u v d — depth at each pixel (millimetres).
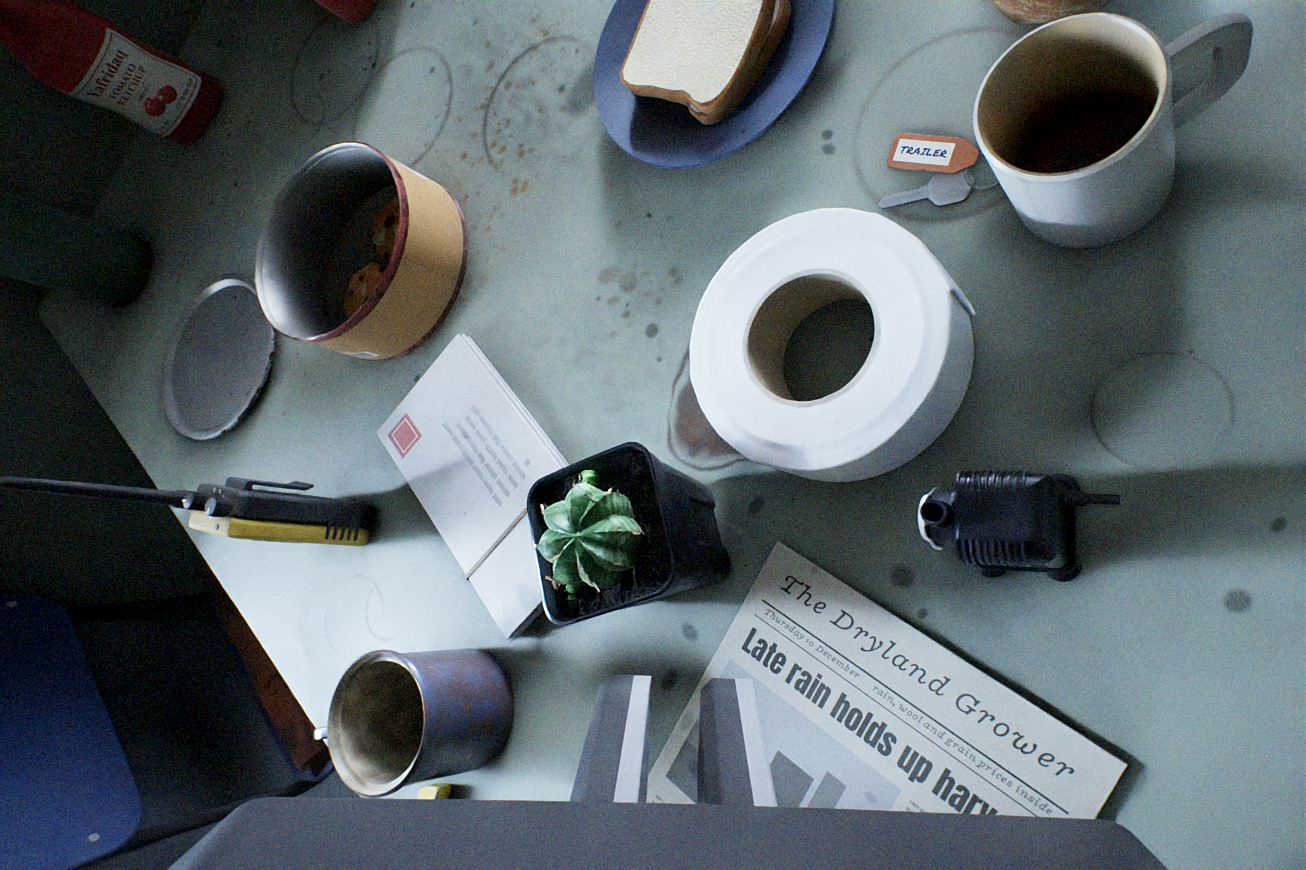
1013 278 499
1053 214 442
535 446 633
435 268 697
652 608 576
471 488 656
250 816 90
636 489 499
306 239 781
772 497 547
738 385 512
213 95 940
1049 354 482
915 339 463
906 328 467
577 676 595
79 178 1033
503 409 655
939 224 526
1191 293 453
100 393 963
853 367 536
